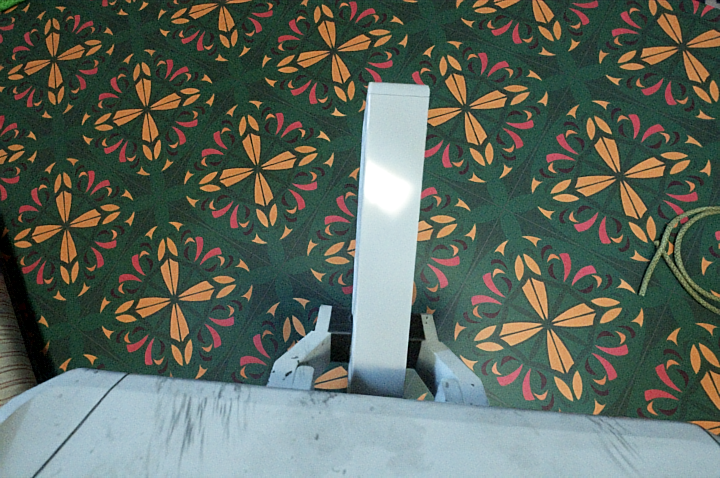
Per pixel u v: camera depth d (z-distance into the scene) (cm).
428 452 7.5
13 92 41.0
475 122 34.1
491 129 33.8
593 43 34.4
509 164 33.0
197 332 33.0
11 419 7.4
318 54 37.4
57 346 34.2
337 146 35.1
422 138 9.8
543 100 33.8
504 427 8.2
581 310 29.9
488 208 32.4
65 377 8.6
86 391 8.3
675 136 31.8
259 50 38.3
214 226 34.9
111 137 38.2
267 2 39.5
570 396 28.7
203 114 37.5
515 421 8.3
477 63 35.3
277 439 7.6
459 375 10.4
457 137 34.0
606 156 32.1
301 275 33.0
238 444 7.4
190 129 37.3
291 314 32.4
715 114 31.8
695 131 31.7
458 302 31.0
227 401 8.3
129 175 37.0
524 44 35.2
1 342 30.0
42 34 42.3
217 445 7.4
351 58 36.9
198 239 34.8
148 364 32.9
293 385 9.7
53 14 42.7
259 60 38.1
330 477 7.0
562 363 29.2
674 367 28.3
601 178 31.8
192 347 32.8
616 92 33.2
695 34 33.5
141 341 33.4
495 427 8.1
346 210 33.8
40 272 36.0
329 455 7.4
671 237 30.2
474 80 35.0
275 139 36.0
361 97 35.9
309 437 7.7
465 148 33.7
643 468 7.5
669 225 29.9
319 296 32.4
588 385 28.7
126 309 34.2
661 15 34.2
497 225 32.0
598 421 8.5
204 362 32.4
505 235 31.7
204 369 32.2
